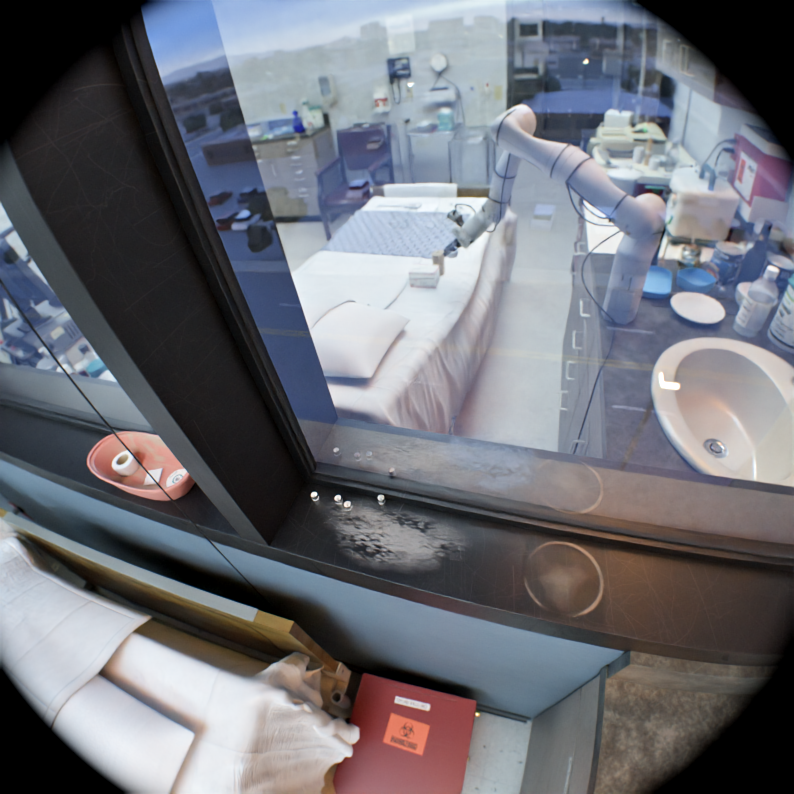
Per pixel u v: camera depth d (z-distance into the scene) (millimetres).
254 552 644
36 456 803
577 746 597
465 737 863
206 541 712
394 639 810
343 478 646
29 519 1633
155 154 322
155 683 625
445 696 928
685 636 436
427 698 933
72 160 259
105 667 651
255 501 549
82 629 665
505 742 1153
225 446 477
